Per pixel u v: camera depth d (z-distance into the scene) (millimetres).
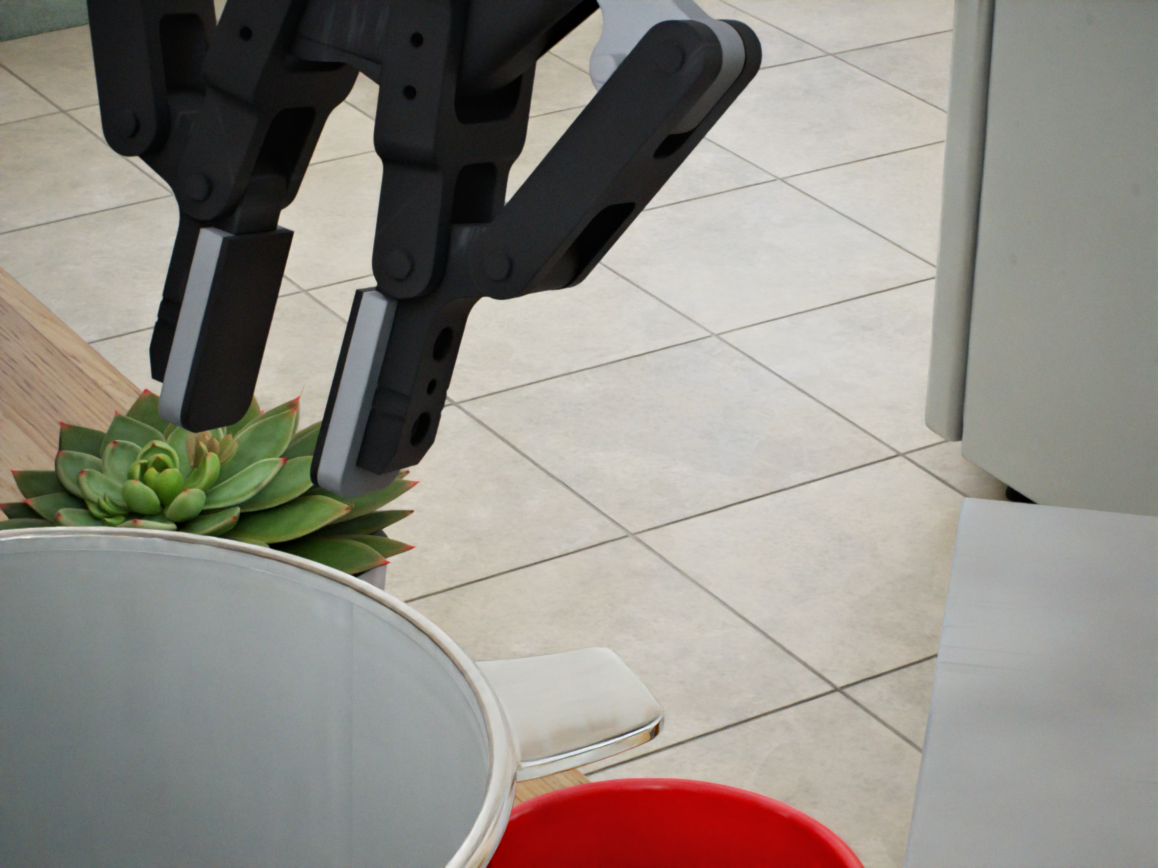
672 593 2901
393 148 524
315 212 3701
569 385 3292
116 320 3420
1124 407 2843
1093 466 2903
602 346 3379
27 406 1191
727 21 518
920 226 3696
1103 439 2880
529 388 3284
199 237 550
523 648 2808
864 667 2787
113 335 3385
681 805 792
